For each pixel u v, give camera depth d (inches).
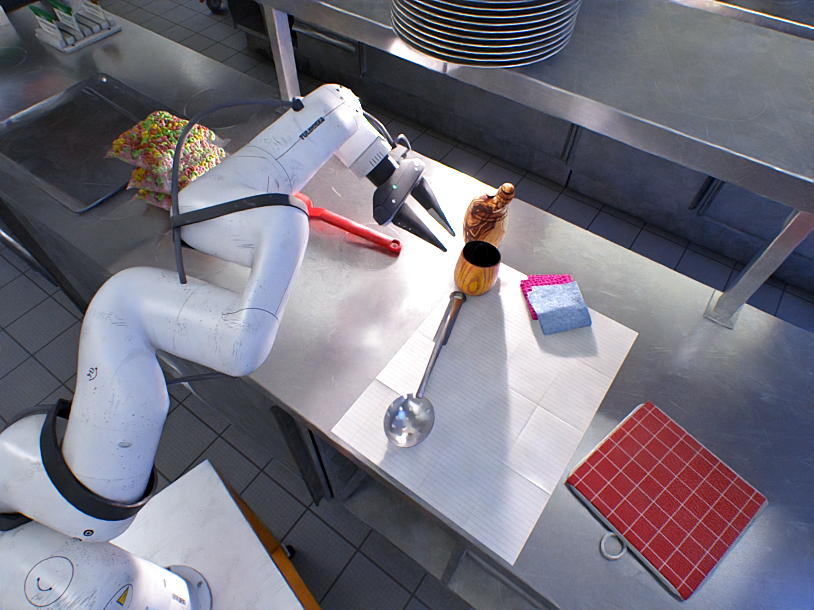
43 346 75.85
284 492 63.51
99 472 18.57
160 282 20.54
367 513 55.32
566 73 27.20
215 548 31.12
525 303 36.81
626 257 39.46
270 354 34.24
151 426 19.39
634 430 30.71
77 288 65.43
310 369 33.58
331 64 108.84
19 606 18.88
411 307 36.57
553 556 27.03
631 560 26.93
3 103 51.27
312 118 25.17
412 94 102.08
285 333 35.23
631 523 27.60
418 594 57.02
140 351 19.53
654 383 33.07
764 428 31.28
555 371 33.55
